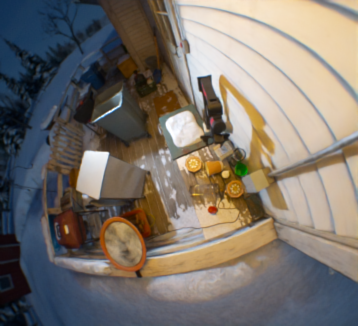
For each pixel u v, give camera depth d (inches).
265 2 3.95
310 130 8.64
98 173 38.57
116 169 45.23
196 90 48.47
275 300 26.01
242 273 29.89
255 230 22.86
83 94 95.82
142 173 65.38
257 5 4.84
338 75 3.27
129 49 77.41
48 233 36.79
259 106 15.91
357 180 3.85
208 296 27.01
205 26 15.49
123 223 27.51
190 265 23.56
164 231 60.75
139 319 35.18
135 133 69.46
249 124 21.77
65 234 36.42
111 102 52.08
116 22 50.02
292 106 9.86
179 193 64.99
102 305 41.02
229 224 29.31
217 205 31.47
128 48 76.14
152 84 90.58
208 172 34.15
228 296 27.39
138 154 77.33
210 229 30.02
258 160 23.81
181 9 16.59
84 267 25.90
